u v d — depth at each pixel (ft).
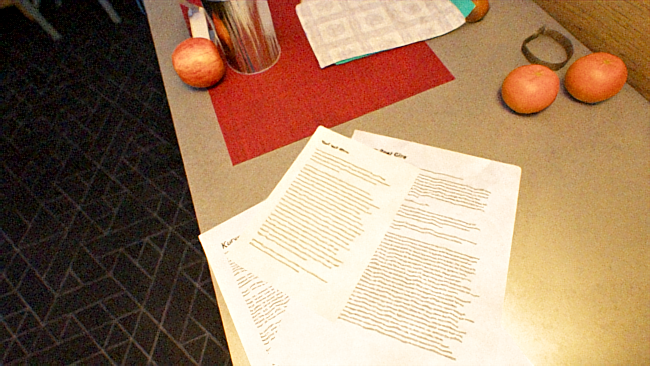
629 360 1.090
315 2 1.975
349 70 1.752
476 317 1.183
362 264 1.298
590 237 1.272
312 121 1.627
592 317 1.154
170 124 5.783
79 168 5.543
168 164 5.415
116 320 4.389
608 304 1.167
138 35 6.920
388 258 1.302
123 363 4.149
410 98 1.642
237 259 1.357
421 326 1.186
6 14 7.680
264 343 1.210
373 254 1.311
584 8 1.616
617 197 1.331
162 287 4.528
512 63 1.681
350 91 1.689
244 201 1.475
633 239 1.255
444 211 1.367
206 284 4.491
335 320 1.199
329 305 1.238
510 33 1.772
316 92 1.706
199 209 1.478
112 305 4.482
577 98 1.507
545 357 1.115
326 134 1.587
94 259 4.799
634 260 1.222
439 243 1.310
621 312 1.152
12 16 7.624
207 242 1.403
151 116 5.904
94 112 6.072
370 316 1.216
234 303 1.283
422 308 1.212
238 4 1.475
